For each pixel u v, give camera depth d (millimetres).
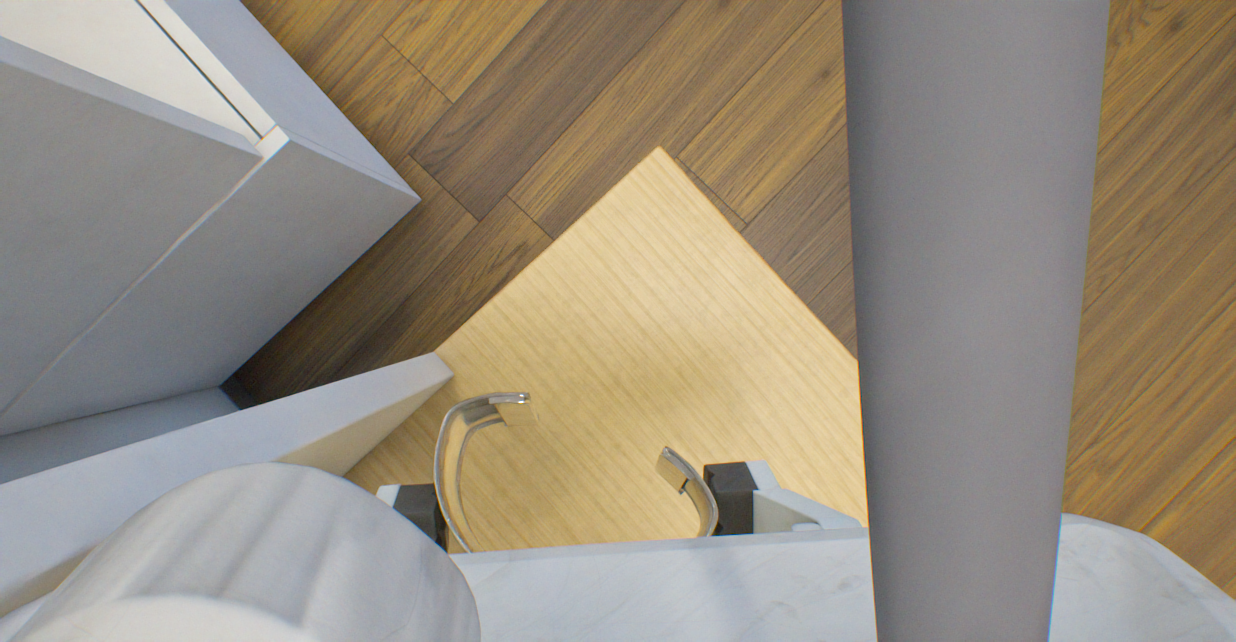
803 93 1402
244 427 255
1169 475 1407
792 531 174
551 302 514
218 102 840
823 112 1403
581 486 519
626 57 1412
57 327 806
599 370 515
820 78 1400
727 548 155
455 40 1422
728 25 1402
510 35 1418
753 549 154
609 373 515
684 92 1410
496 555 158
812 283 1417
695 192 508
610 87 1415
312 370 1459
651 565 151
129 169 677
